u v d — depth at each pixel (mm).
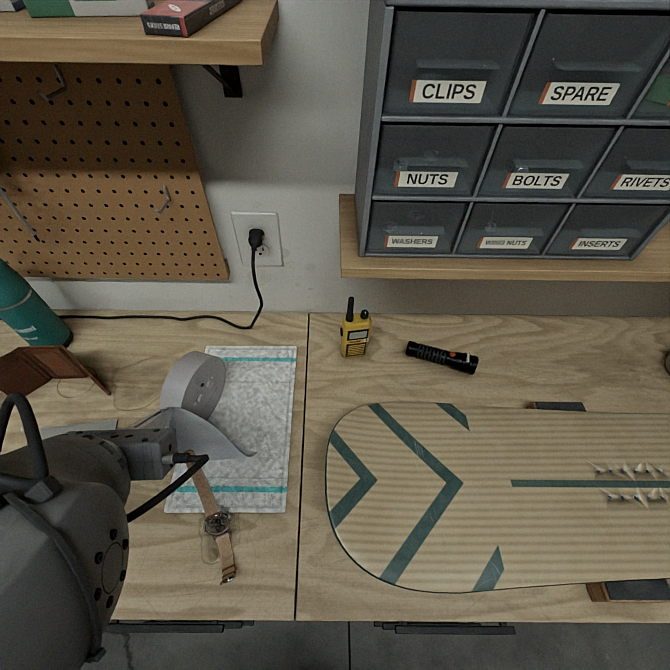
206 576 525
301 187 597
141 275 724
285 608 503
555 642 1177
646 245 485
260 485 599
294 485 604
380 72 330
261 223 647
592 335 808
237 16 357
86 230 639
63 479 243
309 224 654
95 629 195
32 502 206
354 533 494
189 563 535
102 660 1137
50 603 176
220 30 325
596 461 579
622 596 479
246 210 632
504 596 515
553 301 813
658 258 510
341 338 732
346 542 483
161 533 558
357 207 532
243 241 679
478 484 557
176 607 503
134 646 1159
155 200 591
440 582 480
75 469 273
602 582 486
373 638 1178
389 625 687
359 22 429
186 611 500
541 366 755
